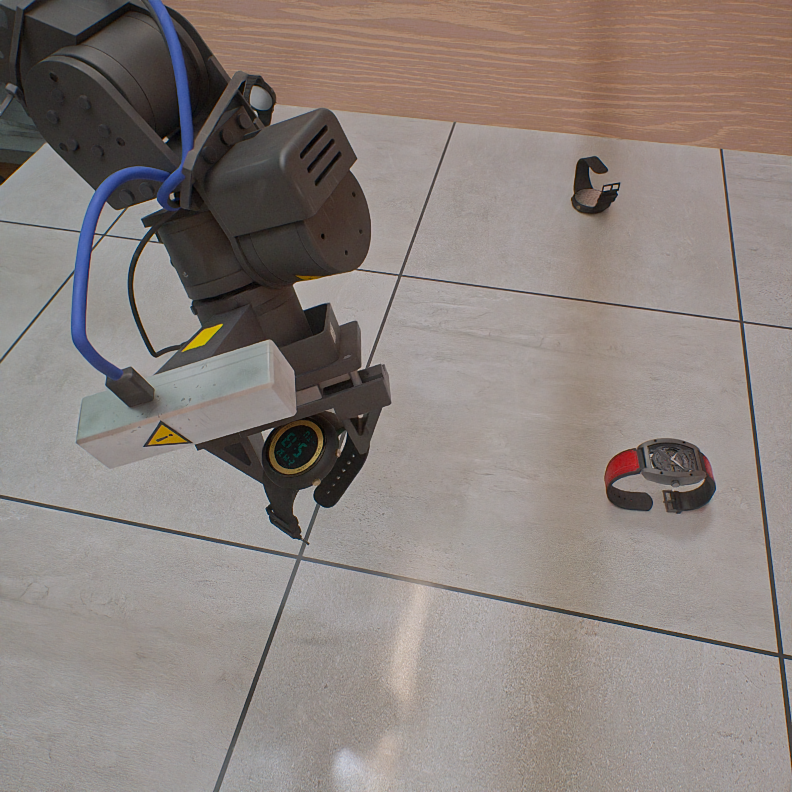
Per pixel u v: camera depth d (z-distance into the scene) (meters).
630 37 1.040
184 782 0.543
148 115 0.346
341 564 0.661
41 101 0.344
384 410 0.782
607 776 0.541
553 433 0.757
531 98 1.134
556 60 1.085
